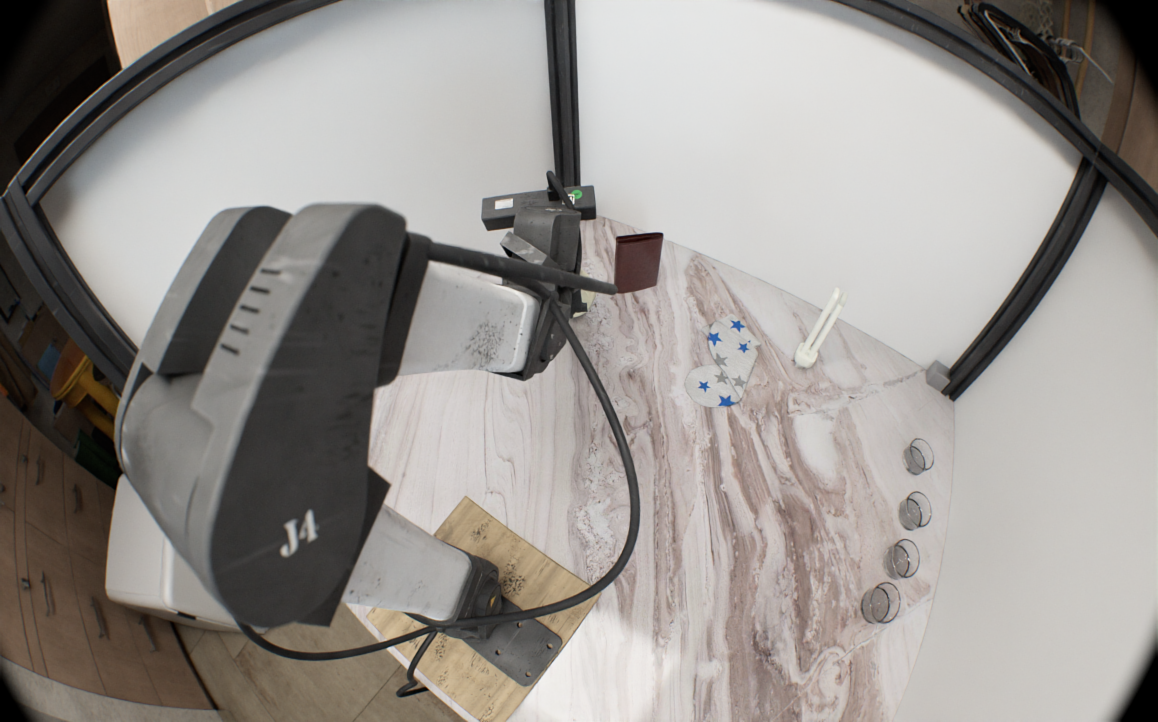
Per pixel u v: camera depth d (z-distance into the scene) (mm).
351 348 98
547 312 276
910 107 329
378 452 524
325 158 374
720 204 654
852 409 534
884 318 579
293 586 84
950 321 481
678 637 375
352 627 960
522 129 634
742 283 705
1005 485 296
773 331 633
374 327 106
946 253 423
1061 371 231
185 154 223
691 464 502
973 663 194
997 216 320
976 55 191
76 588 373
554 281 175
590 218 416
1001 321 377
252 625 67
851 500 450
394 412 564
